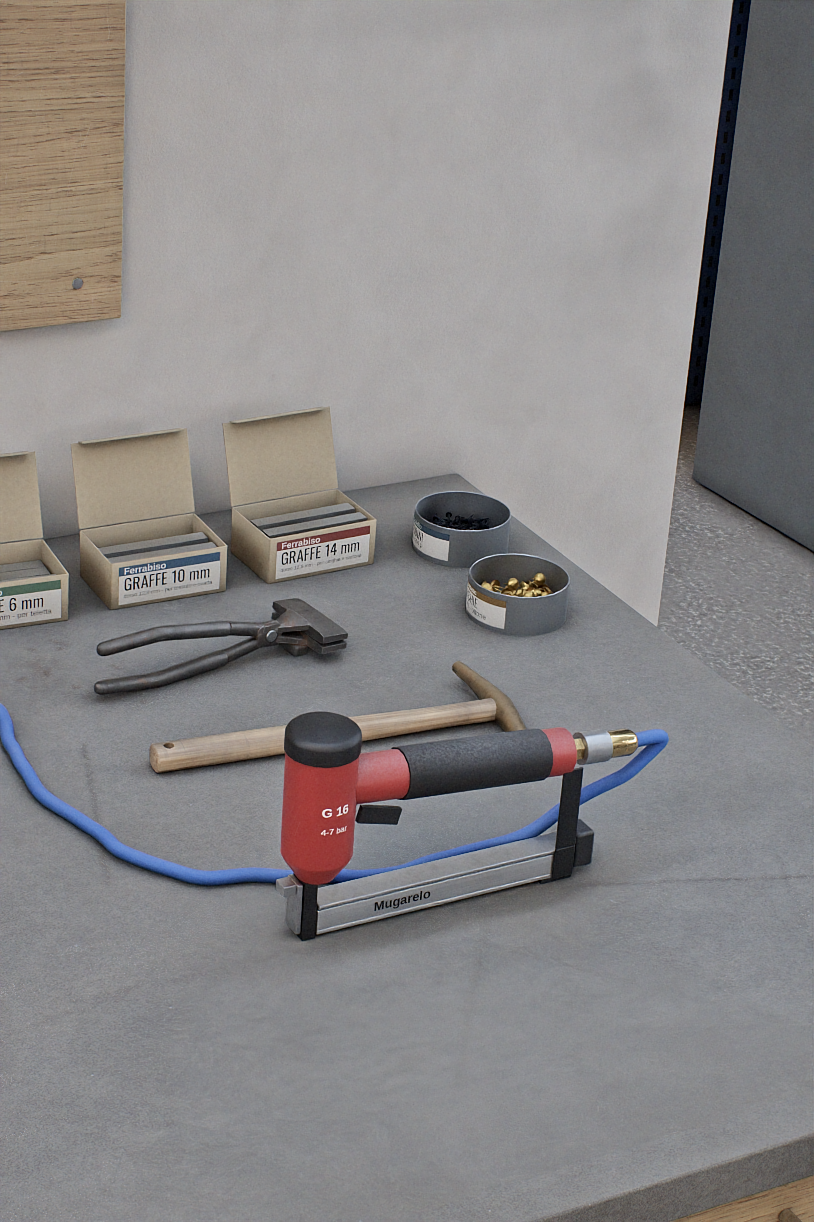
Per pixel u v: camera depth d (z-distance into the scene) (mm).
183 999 1666
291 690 2044
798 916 1800
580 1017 1676
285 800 1689
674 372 2523
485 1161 1540
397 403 2381
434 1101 1588
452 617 2176
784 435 4253
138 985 1676
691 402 4804
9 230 2103
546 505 2517
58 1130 1540
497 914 1778
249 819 1867
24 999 1655
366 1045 1634
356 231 2282
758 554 4245
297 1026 1648
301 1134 1551
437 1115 1576
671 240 2453
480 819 1888
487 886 1791
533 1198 1512
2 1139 1529
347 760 1665
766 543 4286
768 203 4175
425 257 2329
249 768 1932
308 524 2225
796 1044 1665
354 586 2216
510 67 2287
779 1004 1704
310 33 2178
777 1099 1612
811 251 4111
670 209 2437
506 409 2444
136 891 1774
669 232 2448
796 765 1989
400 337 2352
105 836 1816
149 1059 1607
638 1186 1529
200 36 2131
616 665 2118
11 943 1709
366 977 1701
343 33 2193
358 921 1747
